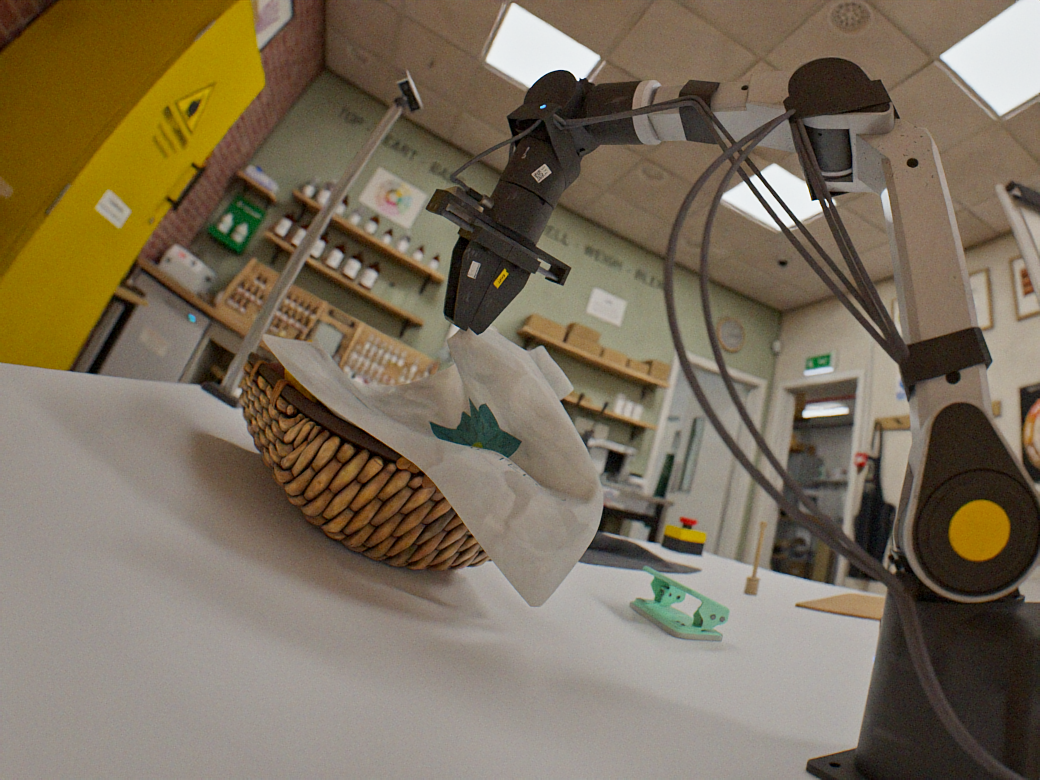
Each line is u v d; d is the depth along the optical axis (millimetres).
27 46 761
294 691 82
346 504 228
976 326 230
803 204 3355
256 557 160
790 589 588
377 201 3272
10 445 93
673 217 3832
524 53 2872
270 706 70
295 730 66
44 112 754
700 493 3856
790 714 164
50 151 738
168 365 1656
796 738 137
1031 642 105
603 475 3056
